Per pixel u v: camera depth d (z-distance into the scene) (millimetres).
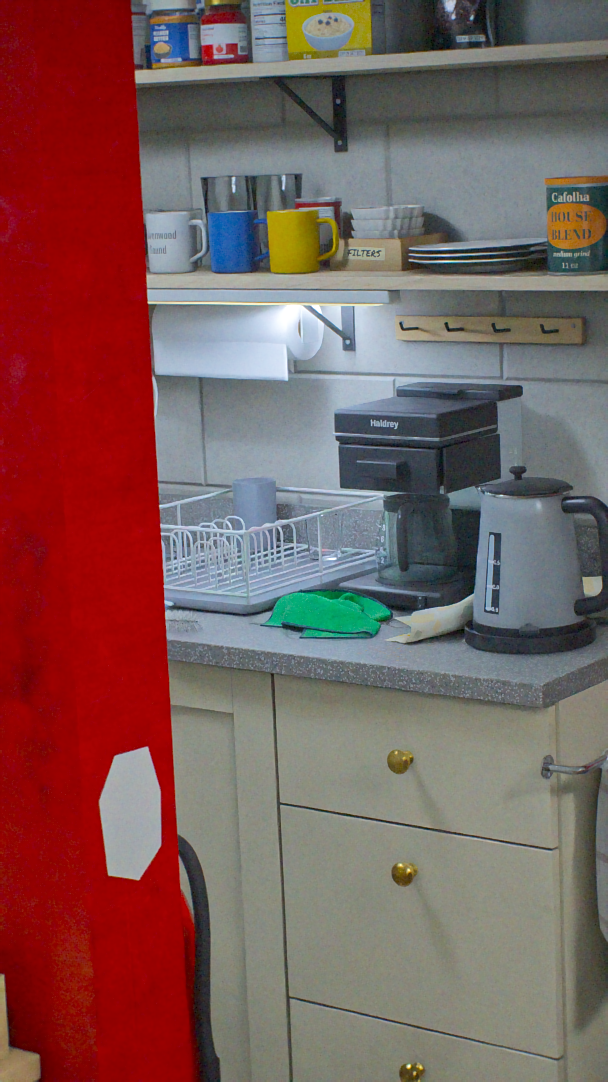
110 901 1934
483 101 3505
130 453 1912
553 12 3409
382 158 3630
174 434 3982
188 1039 2036
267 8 3490
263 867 3269
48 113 1801
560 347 3500
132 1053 1973
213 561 3664
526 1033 3048
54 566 1867
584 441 3504
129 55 1874
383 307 3679
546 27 3420
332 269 3551
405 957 3146
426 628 3171
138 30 3662
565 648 3084
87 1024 1937
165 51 3580
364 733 3120
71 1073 1959
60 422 1839
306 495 3836
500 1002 3064
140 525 1929
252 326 3669
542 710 2944
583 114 3408
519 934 3027
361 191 3665
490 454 3413
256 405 3865
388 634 3236
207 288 3581
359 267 3520
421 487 3328
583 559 3520
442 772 3054
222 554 3518
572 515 3111
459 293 3590
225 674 3249
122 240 1884
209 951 2120
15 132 1810
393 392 3696
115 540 1904
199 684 3281
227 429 3911
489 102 3499
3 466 1882
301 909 3241
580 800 3017
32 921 1955
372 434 3363
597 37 3373
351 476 3399
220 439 3924
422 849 3096
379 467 3334
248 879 3290
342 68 3359
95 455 1876
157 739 1969
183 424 3966
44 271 1818
